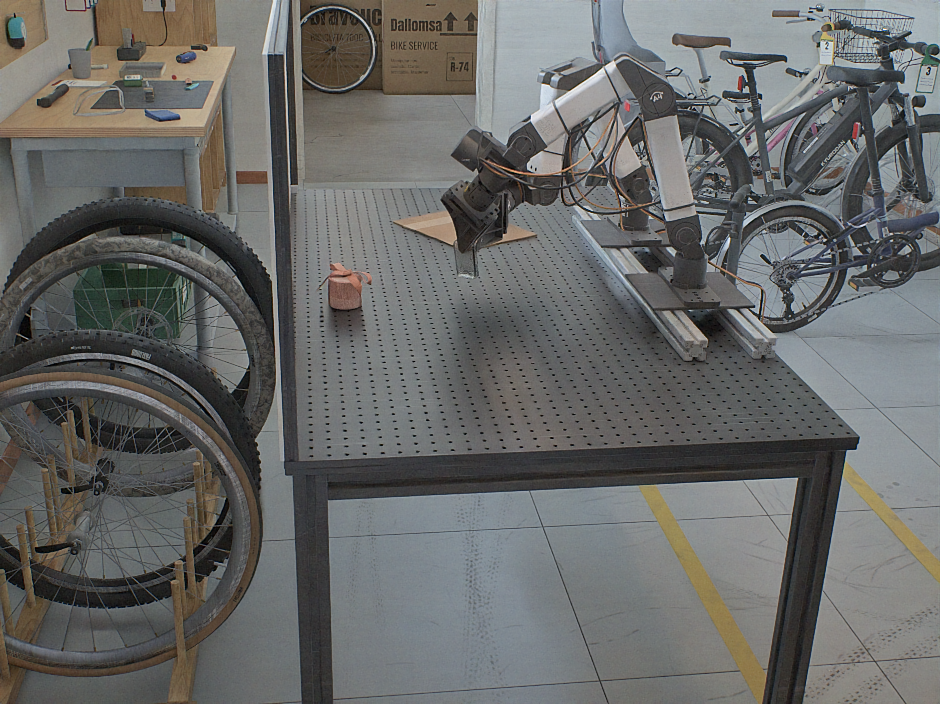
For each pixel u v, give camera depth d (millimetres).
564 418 1723
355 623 2502
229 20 5752
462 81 8763
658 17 6039
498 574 2693
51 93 3318
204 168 5174
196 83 3646
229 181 4664
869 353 4047
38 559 2454
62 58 3931
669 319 2016
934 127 4680
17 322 2695
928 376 3866
